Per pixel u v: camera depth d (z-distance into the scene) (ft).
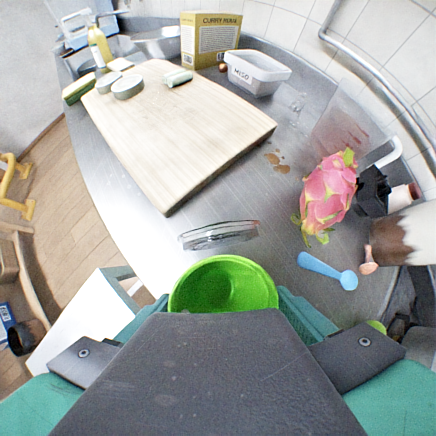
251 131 0.685
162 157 0.594
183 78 0.707
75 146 0.660
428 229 0.313
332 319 0.574
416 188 0.477
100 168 0.643
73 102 0.745
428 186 0.513
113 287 0.902
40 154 3.294
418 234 0.367
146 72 0.783
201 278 0.545
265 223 0.665
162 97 0.701
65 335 0.666
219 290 0.547
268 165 0.747
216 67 1.000
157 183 0.563
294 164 0.774
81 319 0.755
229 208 0.663
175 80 0.687
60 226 2.885
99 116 0.632
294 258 0.639
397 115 0.498
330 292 0.612
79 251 2.838
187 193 0.577
